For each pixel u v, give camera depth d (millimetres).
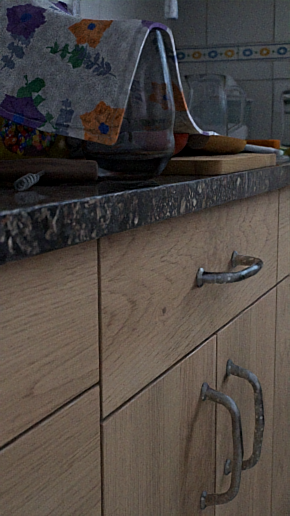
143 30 649
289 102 2131
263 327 1070
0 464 457
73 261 528
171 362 726
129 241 616
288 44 2099
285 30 2097
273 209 1083
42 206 446
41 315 492
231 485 827
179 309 738
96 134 656
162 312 695
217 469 896
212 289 834
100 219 519
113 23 654
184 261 743
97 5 1774
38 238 444
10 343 459
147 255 653
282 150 1659
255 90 2155
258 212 1004
